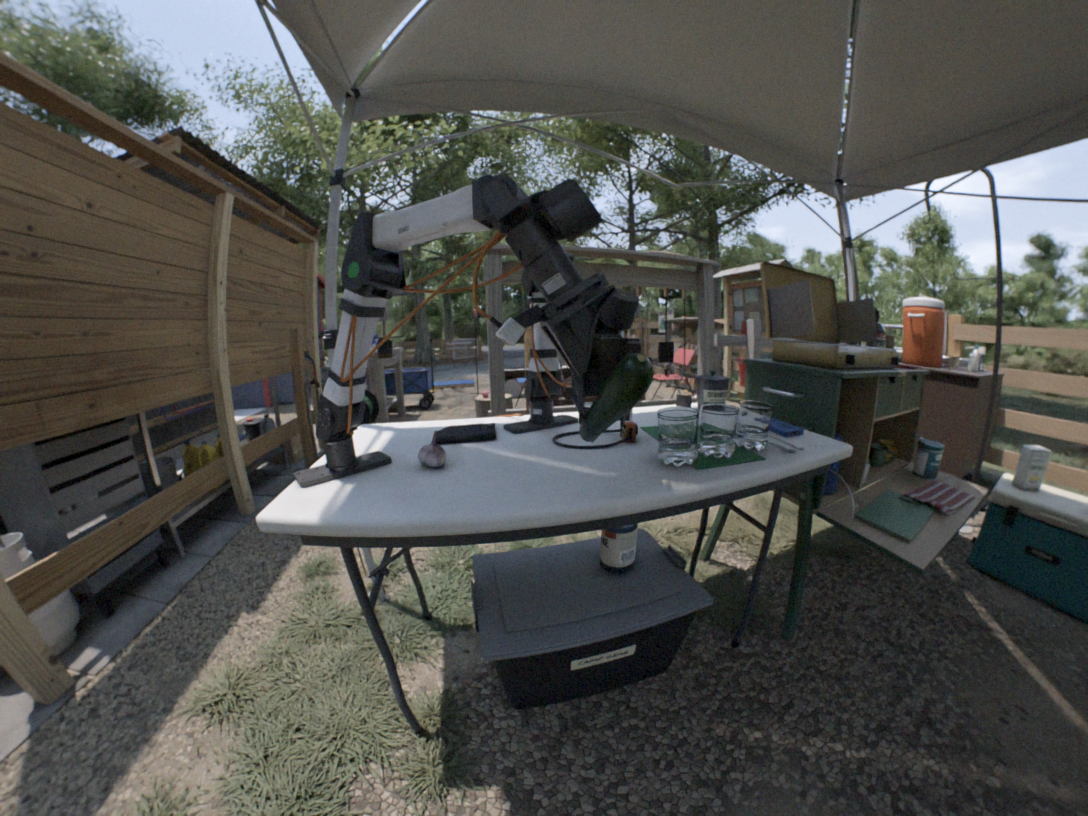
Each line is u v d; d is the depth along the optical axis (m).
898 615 0.704
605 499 0.505
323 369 7.699
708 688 0.720
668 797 0.408
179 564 0.963
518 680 0.660
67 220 0.406
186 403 2.923
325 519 0.420
